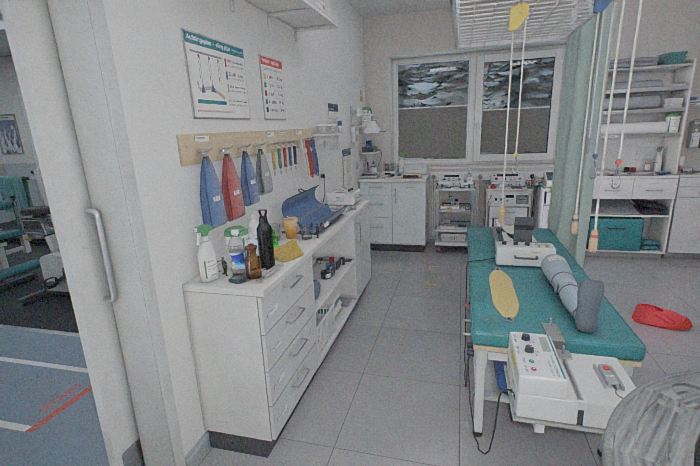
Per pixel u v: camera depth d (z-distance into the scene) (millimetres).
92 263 1539
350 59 4300
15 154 6794
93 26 1319
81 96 1401
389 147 5077
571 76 2937
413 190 4607
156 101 1601
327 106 3615
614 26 2627
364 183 4736
